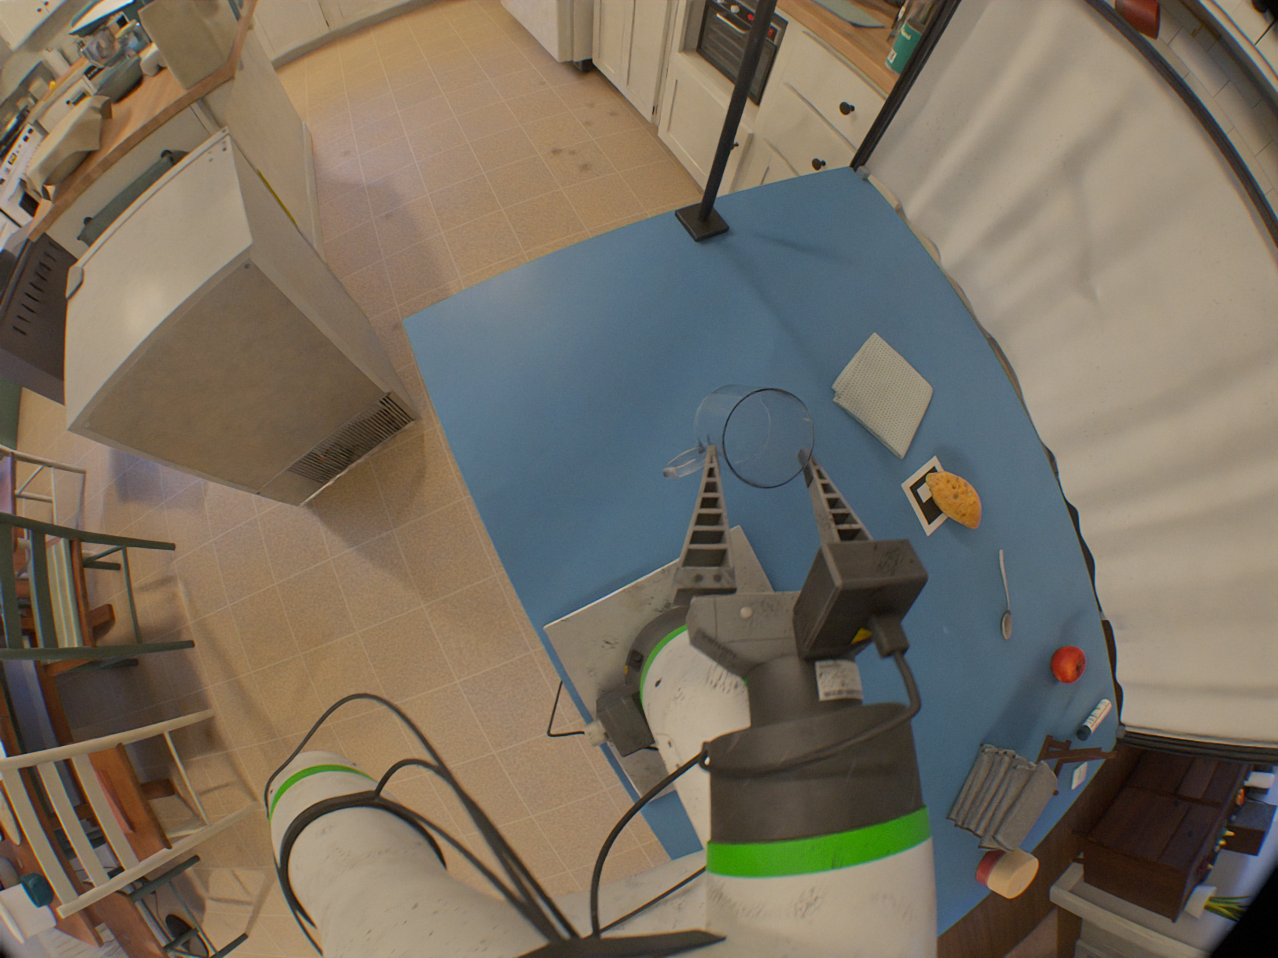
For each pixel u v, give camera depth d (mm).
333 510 1258
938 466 570
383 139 1659
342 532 1244
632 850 1034
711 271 630
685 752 261
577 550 528
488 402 569
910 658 501
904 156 627
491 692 1152
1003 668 494
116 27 535
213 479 842
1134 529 432
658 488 550
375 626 1180
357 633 1171
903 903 93
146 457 629
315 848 168
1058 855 904
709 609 222
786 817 133
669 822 445
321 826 188
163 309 484
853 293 635
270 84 1199
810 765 143
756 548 535
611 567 525
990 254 565
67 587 692
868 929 88
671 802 452
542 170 1605
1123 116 232
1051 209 418
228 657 1111
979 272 604
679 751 266
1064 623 510
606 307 608
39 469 970
